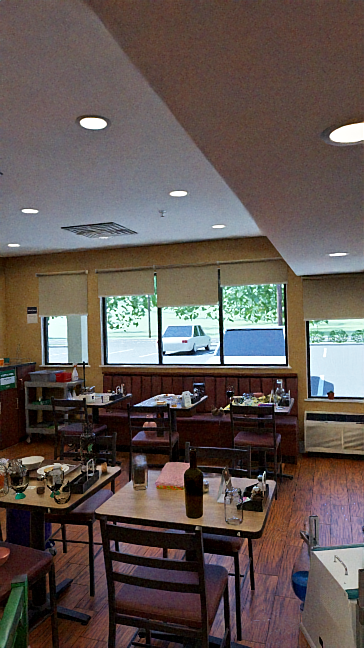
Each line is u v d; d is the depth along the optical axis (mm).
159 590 1875
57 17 1484
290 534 3338
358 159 1459
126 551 3151
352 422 5016
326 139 1276
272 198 1904
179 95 1016
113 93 1984
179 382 5740
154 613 1752
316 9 745
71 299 6290
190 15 751
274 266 5433
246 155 1398
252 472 4586
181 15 751
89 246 5892
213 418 5231
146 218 4387
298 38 821
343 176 1631
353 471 4666
